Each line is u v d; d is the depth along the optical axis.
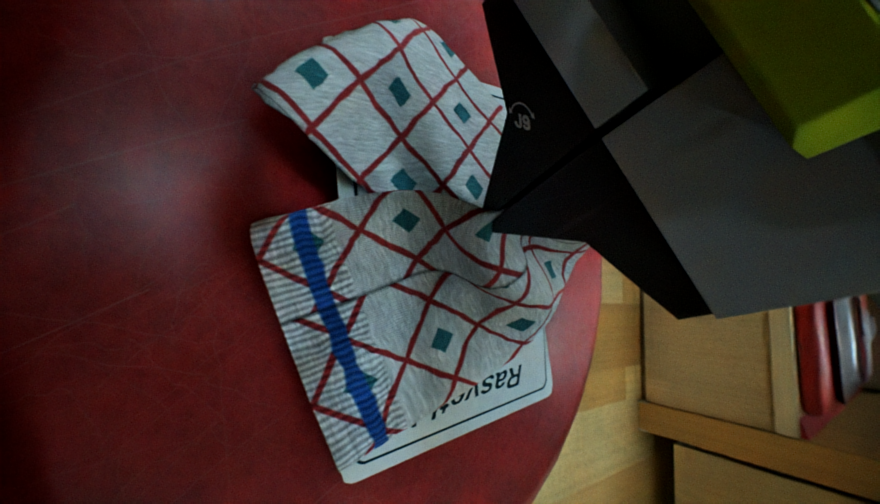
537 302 0.152
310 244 0.137
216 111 0.135
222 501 0.128
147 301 0.119
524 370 0.199
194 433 0.124
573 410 0.248
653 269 0.077
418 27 0.172
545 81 0.081
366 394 0.141
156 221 0.122
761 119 0.055
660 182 0.068
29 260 0.105
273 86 0.127
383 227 0.142
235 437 0.131
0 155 0.103
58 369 0.106
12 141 0.104
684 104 0.061
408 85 0.158
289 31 0.153
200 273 0.128
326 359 0.139
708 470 1.091
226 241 0.134
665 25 0.068
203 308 0.128
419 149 0.158
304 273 0.139
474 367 0.166
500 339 0.169
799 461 0.940
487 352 0.169
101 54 0.117
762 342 1.035
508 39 0.084
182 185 0.127
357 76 0.142
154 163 0.123
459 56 0.209
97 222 0.114
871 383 1.543
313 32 0.159
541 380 0.211
